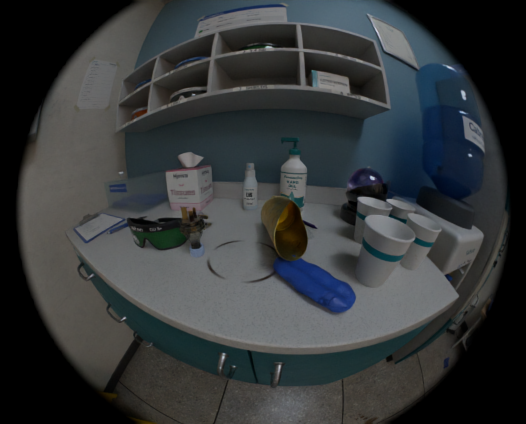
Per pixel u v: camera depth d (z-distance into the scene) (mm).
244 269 209
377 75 221
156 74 277
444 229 170
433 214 228
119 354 300
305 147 469
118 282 140
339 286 148
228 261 224
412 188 435
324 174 491
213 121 474
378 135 401
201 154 526
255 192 419
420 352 279
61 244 200
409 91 281
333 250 250
